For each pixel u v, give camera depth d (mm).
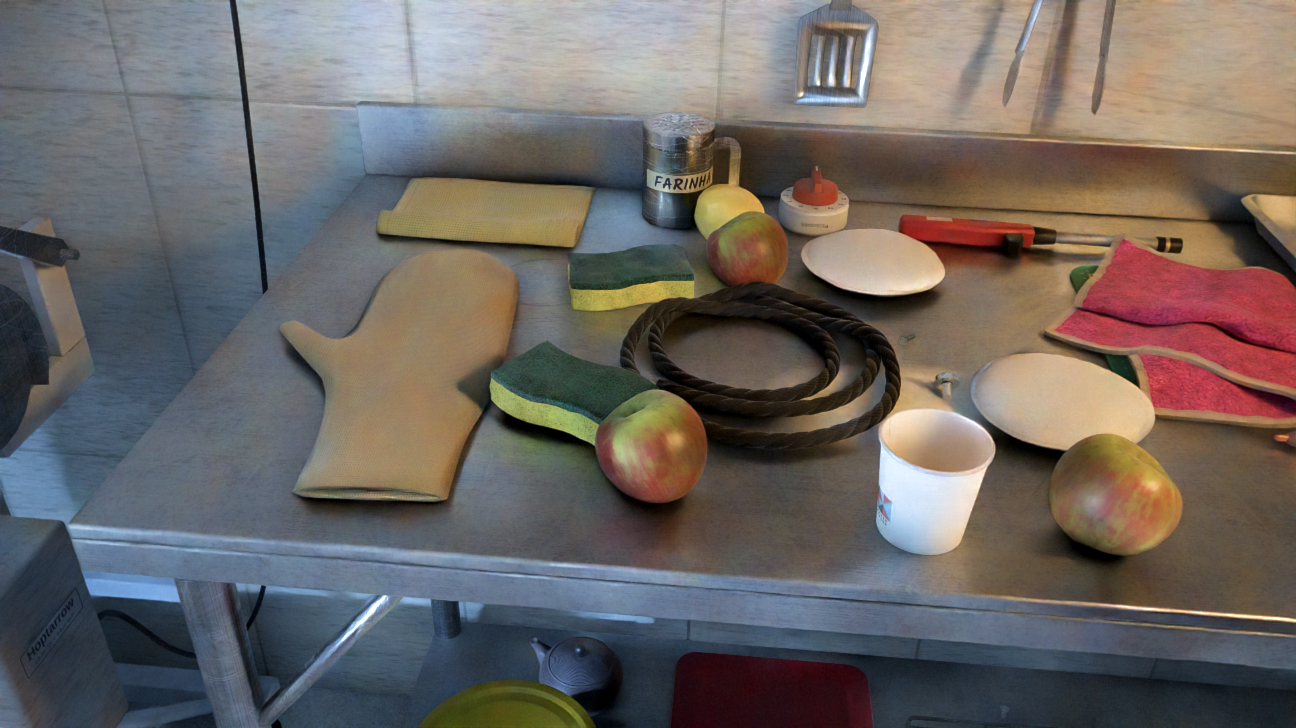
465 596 668
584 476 719
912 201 1127
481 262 941
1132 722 1372
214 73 1151
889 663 1448
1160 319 882
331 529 668
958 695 1404
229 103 1167
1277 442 771
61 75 1168
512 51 1108
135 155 1211
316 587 675
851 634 1504
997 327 907
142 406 1402
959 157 1097
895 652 1515
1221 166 1078
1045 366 799
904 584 637
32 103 1188
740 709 1198
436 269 926
